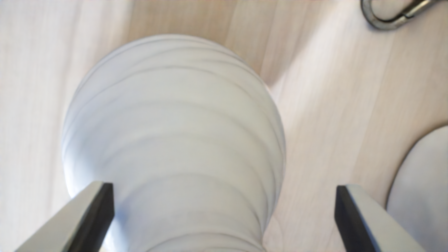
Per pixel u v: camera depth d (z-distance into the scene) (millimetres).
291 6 218
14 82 213
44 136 225
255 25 220
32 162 228
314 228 264
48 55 212
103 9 208
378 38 229
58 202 238
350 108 241
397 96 242
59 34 209
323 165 250
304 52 227
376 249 91
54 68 214
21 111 219
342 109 240
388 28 223
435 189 228
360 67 234
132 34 214
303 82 232
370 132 247
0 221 237
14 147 224
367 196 111
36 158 228
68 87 218
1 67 210
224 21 217
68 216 100
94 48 213
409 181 243
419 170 241
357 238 96
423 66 238
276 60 227
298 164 248
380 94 240
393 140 251
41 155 228
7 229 240
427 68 239
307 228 263
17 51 209
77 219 99
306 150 246
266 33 222
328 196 257
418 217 233
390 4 224
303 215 260
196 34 217
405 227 244
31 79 214
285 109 236
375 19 221
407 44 232
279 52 226
